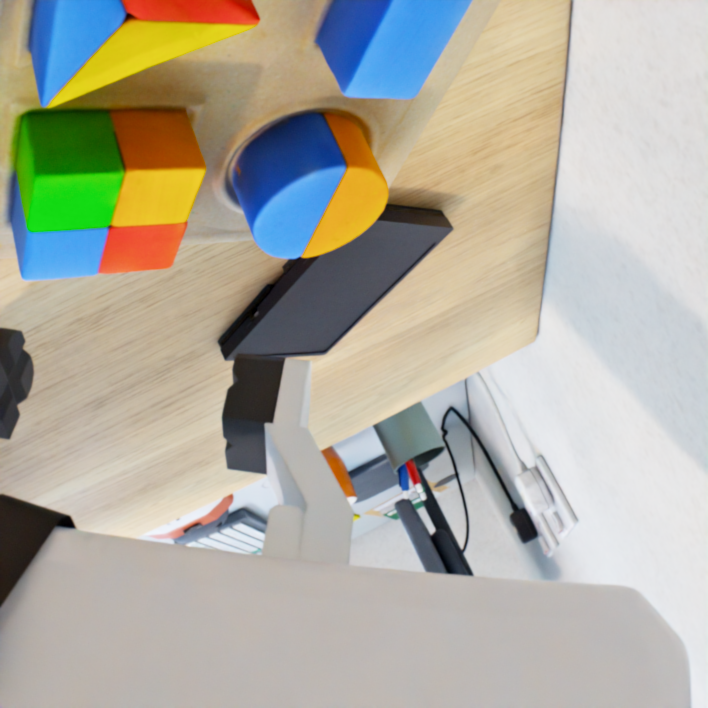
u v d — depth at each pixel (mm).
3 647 106
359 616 111
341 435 641
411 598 113
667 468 470
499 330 589
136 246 258
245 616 111
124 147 231
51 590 113
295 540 128
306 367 156
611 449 584
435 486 1826
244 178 273
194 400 468
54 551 118
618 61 298
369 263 391
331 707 102
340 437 644
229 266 363
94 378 398
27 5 197
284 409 149
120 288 342
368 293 418
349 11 224
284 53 244
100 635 108
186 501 622
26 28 203
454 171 375
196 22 192
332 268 380
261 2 225
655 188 320
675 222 316
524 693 103
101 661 106
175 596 113
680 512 480
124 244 255
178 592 113
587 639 108
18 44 206
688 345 359
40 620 110
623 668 104
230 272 368
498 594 114
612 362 488
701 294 322
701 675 592
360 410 608
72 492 512
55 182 220
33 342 348
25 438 421
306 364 157
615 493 632
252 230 273
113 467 504
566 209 441
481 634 109
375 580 116
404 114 288
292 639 109
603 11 289
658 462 483
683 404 398
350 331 478
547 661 106
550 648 107
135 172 229
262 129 270
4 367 161
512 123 361
